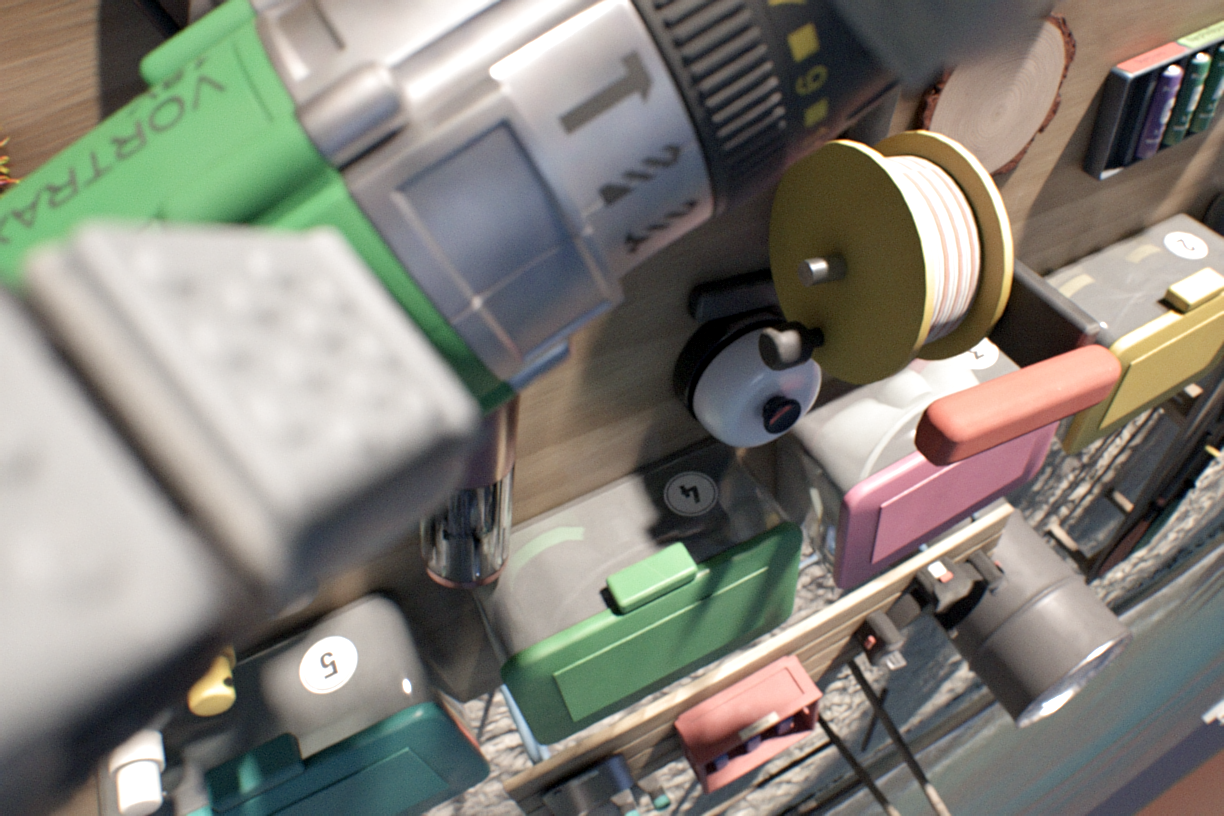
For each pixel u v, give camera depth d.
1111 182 0.581
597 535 0.510
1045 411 0.304
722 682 1.691
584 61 0.087
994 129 0.466
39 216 0.084
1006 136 0.475
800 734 1.854
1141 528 3.294
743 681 1.737
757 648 1.708
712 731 1.665
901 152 0.378
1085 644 2.263
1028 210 0.551
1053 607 2.348
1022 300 0.347
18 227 0.084
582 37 0.087
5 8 0.218
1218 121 0.600
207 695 0.291
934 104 0.428
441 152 0.083
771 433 0.468
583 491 0.517
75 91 0.242
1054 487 3.388
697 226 0.415
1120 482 3.880
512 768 2.604
